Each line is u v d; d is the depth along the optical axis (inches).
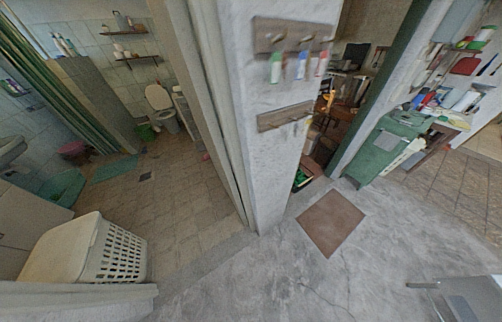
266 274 36.00
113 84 78.07
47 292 14.75
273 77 9.05
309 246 41.00
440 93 69.21
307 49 9.99
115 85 78.87
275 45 8.47
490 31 31.03
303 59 9.49
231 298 32.32
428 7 21.88
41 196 50.12
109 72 74.03
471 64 59.08
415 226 43.91
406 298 30.64
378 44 89.42
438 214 46.59
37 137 57.67
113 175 65.78
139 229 45.52
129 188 59.54
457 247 38.03
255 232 44.63
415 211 48.03
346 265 36.85
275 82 9.40
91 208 51.63
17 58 37.64
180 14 9.27
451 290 22.42
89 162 73.21
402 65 28.42
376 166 45.55
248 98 10.43
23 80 56.39
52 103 49.83
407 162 62.85
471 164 66.05
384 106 34.65
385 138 38.40
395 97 32.01
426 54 29.44
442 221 44.55
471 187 54.90
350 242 41.36
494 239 38.57
